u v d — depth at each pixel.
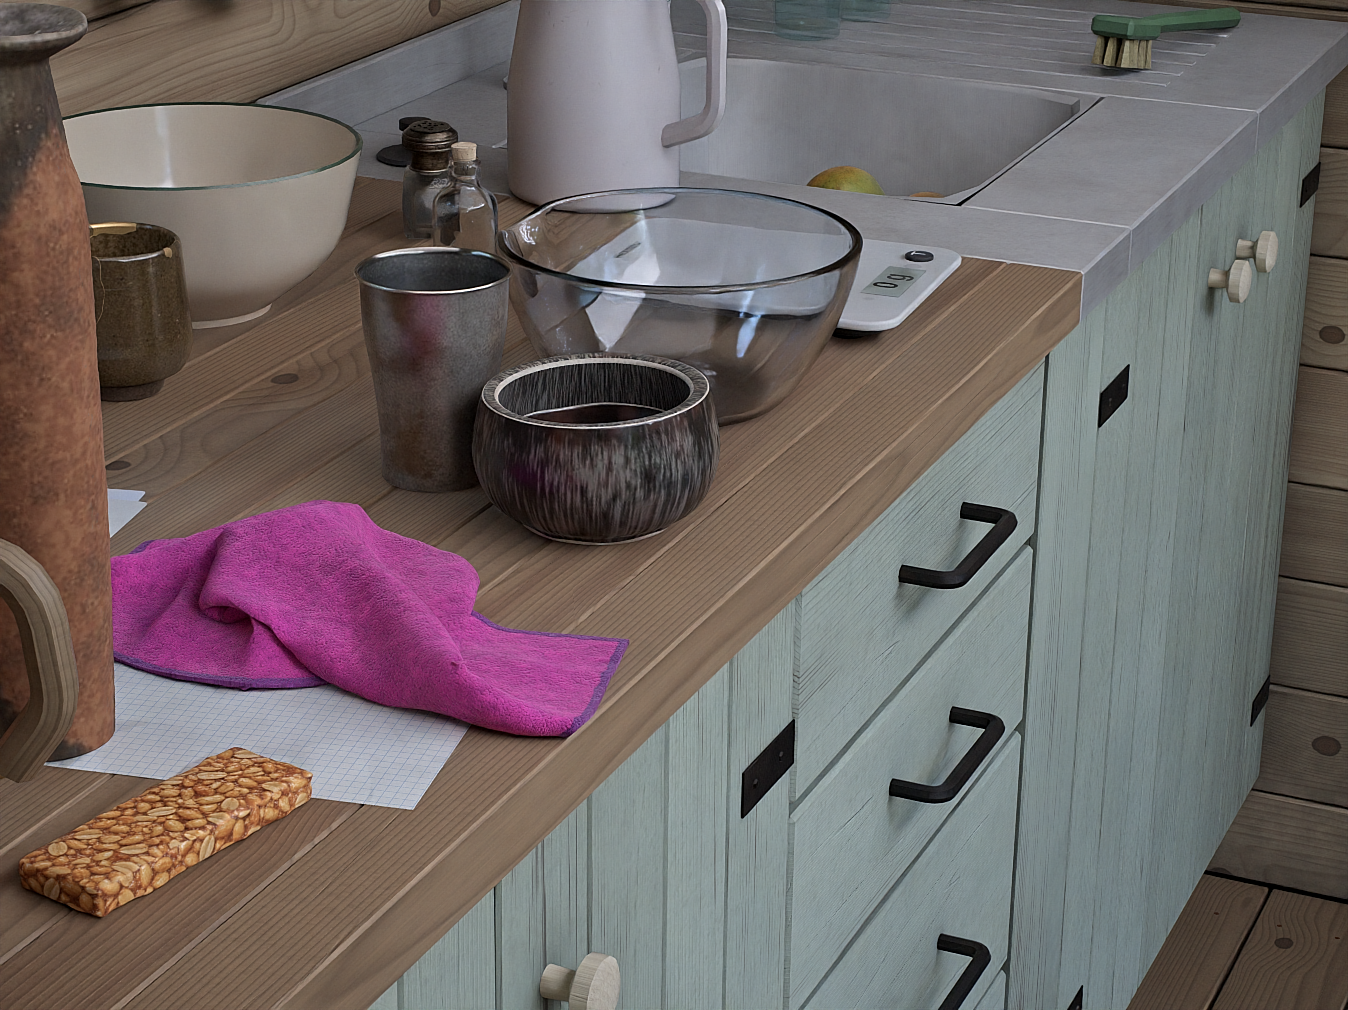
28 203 1.081
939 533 1.704
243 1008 0.993
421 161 1.877
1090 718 2.138
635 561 1.374
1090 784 2.173
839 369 1.646
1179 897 2.568
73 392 1.115
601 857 1.298
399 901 1.070
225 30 2.004
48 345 1.100
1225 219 2.292
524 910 1.228
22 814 1.125
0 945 1.031
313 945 1.034
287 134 1.792
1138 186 2.032
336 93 2.131
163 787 1.116
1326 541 2.745
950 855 1.841
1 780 1.152
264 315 1.727
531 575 1.357
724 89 1.911
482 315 1.422
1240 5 2.610
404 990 1.132
